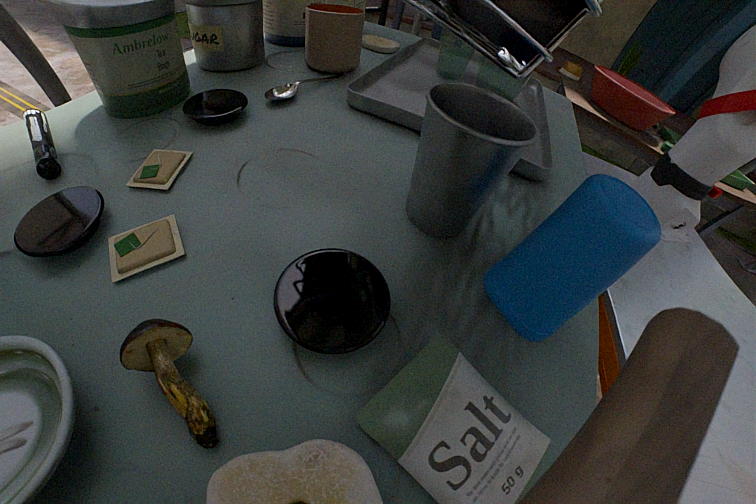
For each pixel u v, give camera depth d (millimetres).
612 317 369
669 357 58
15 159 203
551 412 151
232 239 191
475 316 184
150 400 124
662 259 467
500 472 116
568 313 153
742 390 314
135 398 123
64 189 174
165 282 164
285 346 155
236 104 268
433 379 144
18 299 136
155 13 205
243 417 130
